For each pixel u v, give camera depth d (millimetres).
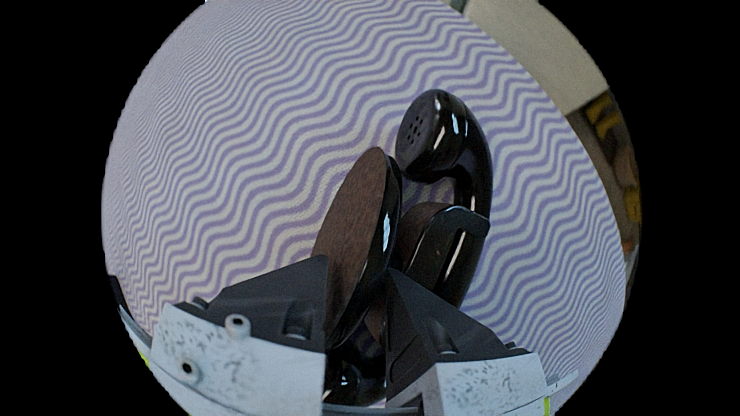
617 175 987
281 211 190
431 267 140
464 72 188
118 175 205
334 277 113
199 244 193
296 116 193
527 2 481
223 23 204
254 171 192
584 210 179
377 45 192
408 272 136
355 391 125
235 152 194
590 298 175
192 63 203
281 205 190
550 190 182
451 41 190
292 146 192
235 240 191
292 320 67
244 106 195
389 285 112
